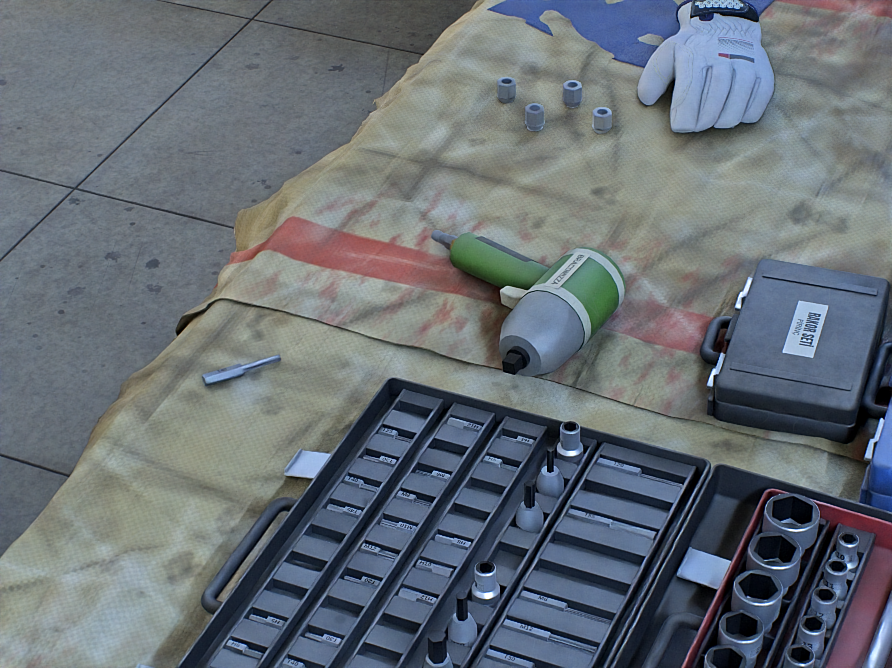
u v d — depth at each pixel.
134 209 3.268
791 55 2.319
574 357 1.898
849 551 1.622
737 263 2.002
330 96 3.525
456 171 2.146
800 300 1.883
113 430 1.833
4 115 3.506
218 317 1.962
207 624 1.571
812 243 2.032
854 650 1.582
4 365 2.960
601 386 1.860
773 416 1.792
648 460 1.721
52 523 1.739
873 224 2.055
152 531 1.728
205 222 3.234
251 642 1.568
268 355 1.914
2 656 1.619
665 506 1.685
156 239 3.200
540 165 2.156
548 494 1.692
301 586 1.614
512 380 1.875
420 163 2.165
